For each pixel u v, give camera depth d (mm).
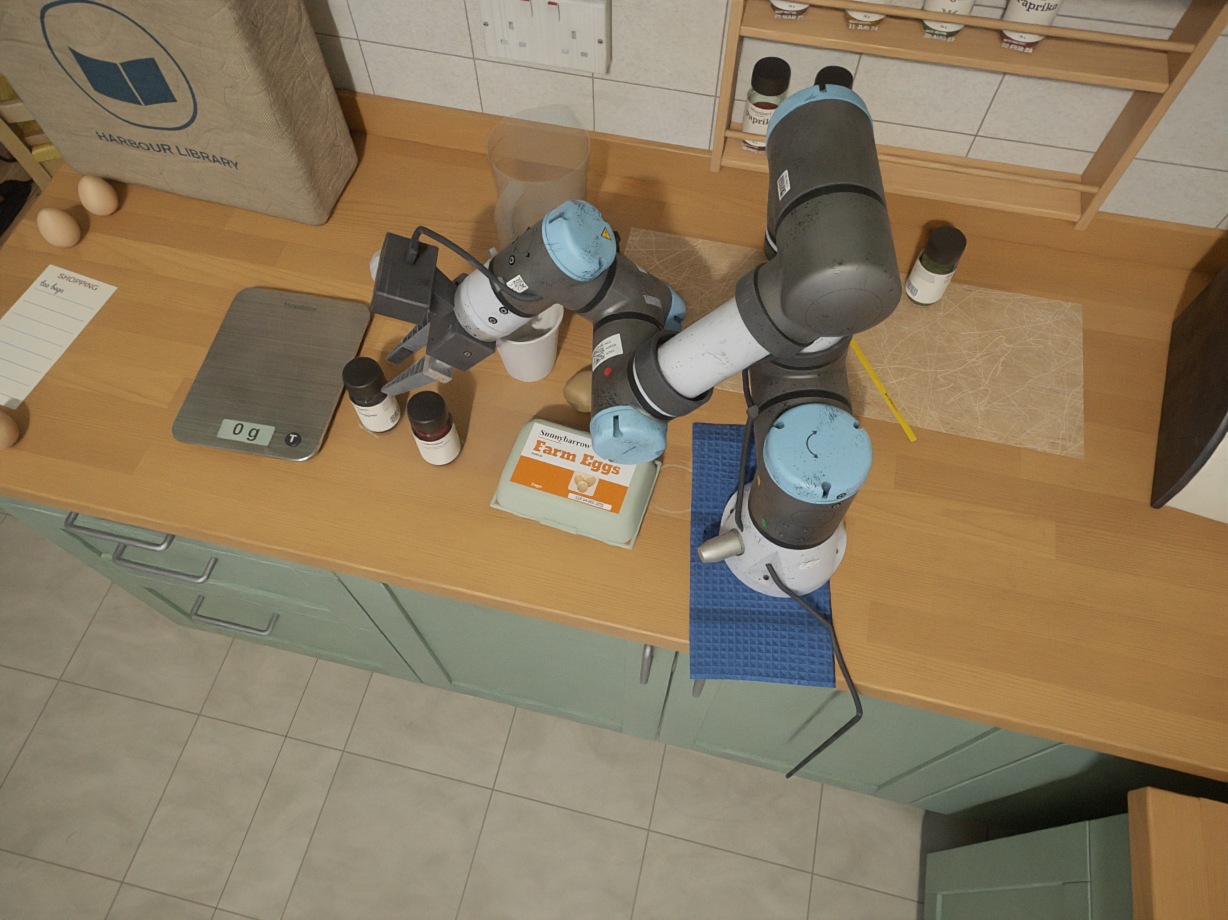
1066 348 1022
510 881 1589
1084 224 982
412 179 1165
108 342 1045
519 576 901
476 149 1181
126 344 1043
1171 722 826
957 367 1012
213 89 951
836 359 769
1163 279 1071
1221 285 944
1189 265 1070
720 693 1184
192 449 975
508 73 1073
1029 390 996
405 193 1153
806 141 589
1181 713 830
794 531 785
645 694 1260
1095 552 906
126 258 1105
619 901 1572
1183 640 862
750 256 1093
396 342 1041
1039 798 1230
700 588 889
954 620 874
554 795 1657
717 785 1662
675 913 1563
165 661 1787
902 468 954
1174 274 1075
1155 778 1010
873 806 1642
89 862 1614
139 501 946
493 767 1682
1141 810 801
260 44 911
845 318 560
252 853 1617
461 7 1008
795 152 592
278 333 1026
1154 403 989
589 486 870
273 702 1745
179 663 1784
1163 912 753
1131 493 937
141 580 1393
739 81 1005
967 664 853
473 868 1600
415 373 838
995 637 865
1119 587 888
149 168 1112
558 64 1011
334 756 1695
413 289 737
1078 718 828
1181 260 1067
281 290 1079
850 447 730
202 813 1650
